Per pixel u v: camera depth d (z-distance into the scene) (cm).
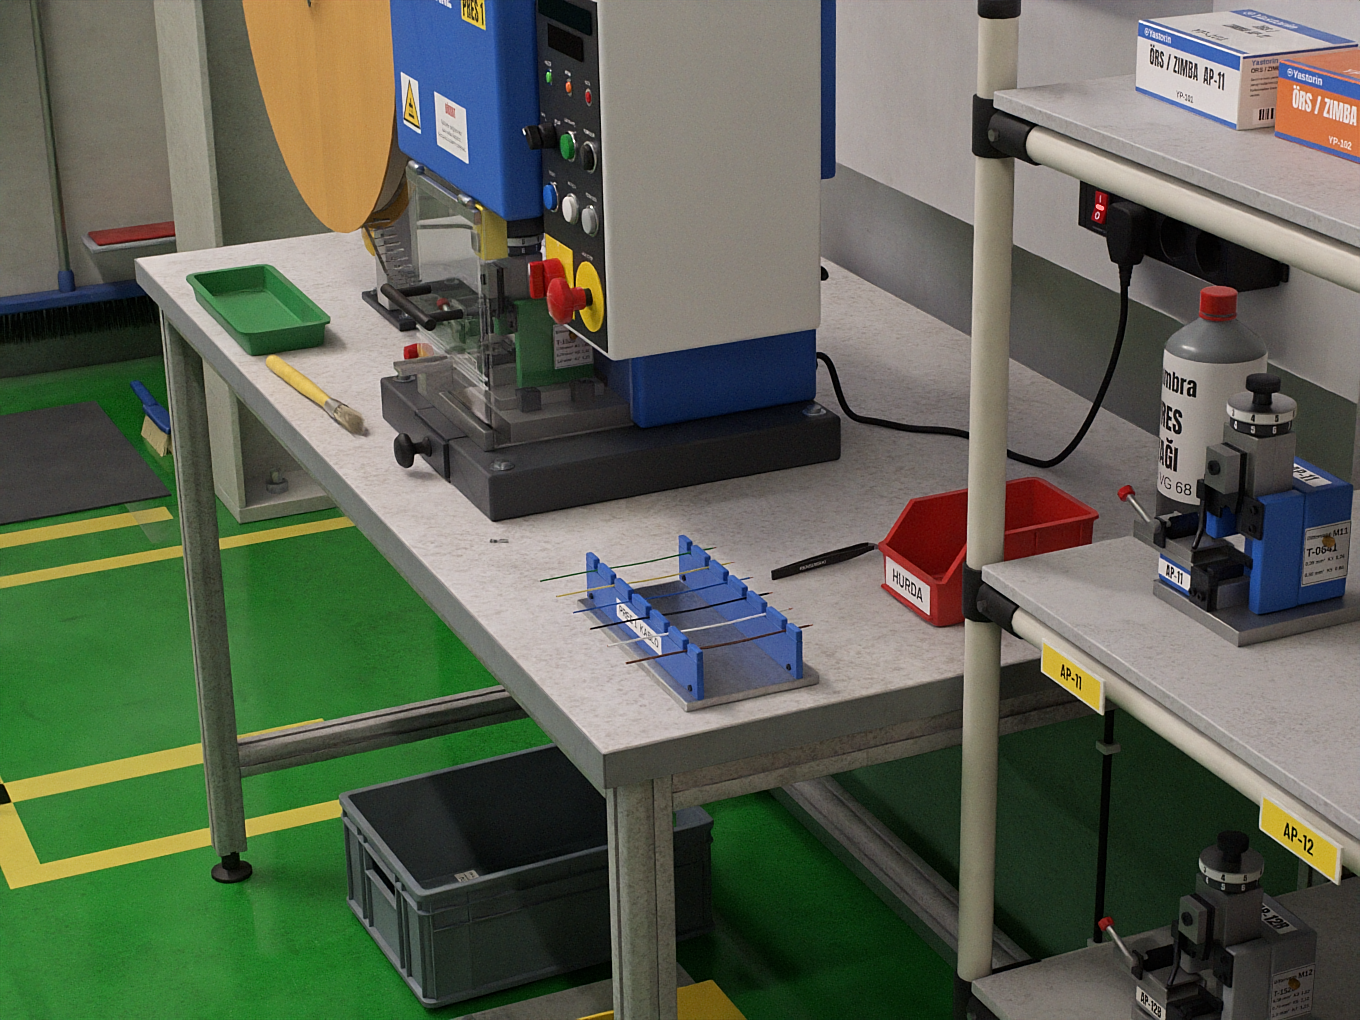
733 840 359.0
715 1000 286.2
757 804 368.6
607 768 195.4
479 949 319.9
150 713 399.9
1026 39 260.5
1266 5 223.8
